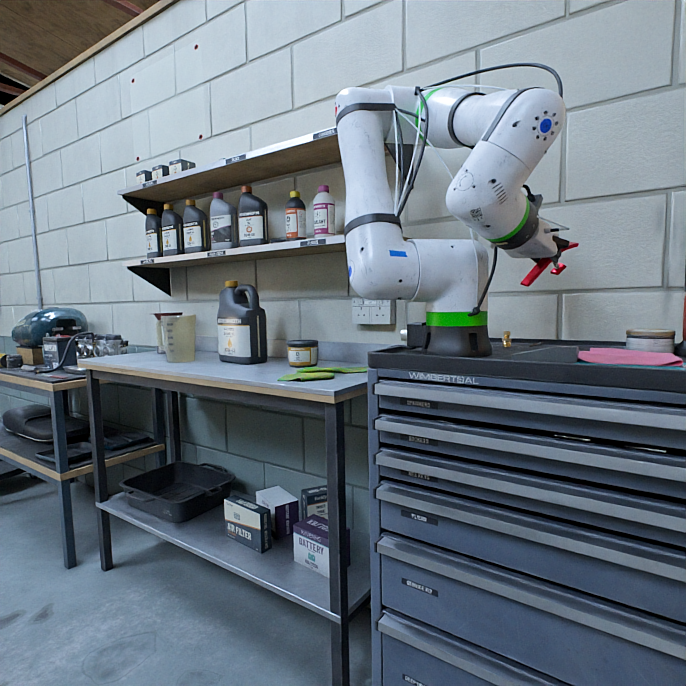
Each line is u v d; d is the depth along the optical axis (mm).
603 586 765
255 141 1780
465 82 1294
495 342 1273
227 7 1800
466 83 1293
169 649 1496
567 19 1140
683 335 928
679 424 658
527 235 857
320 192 1443
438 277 950
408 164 1377
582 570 781
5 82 5313
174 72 2022
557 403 752
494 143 738
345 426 1654
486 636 894
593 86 1119
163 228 1915
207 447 2137
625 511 708
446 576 932
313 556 1396
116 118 2314
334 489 1166
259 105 1750
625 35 1072
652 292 1089
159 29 2053
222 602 1724
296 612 1660
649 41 1048
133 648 1503
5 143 3104
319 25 1561
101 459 1904
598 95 1114
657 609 722
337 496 1163
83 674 1402
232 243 1708
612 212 1120
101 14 3990
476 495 879
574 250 1175
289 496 1651
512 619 860
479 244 994
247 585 1824
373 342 1553
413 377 936
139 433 2385
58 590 1818
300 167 1614
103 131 2392
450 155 1340
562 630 810
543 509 809
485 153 746
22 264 3127
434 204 1382
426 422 927
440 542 933
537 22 1176
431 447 925
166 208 1909
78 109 2516
